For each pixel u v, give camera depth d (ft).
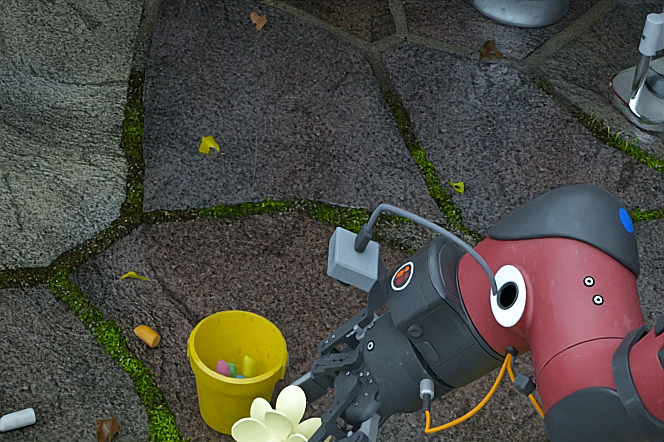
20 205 9.034
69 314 8.513
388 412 4.113
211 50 10.284
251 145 9.691
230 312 8.065
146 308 8.619
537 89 10.515
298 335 8.650
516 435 8.391
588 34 11.049
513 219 3.822
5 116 9.545
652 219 9.772
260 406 4.422
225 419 8.000
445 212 9.520
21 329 8.389
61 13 10.325
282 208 9.317
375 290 3.915
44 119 9.575
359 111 10.073
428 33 10.769
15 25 10.170
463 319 3.885
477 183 9.764
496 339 3.888
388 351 4.034
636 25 11.217
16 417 7.881
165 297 8.698
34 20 10.233
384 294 3.929
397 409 4.106
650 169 10.107
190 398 8.233
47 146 9.410
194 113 9.818
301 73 10.258
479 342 3.905
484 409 8.482
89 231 8.966
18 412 7.904
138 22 10.376
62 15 10.311
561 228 3.712
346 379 4.236
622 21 11.225
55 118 9.596
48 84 9.809
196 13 10.538
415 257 3.938
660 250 9.578
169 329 8.540
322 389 4.399
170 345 8.462
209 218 9.185
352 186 9.563
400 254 9.209
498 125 10.186
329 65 10.361
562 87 10.573
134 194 9.200
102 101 9.766
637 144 10.267
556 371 3.615
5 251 8.763
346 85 10.241
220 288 8.806
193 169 9.460
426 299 3.866
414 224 9.420
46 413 8.024
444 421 8.379
